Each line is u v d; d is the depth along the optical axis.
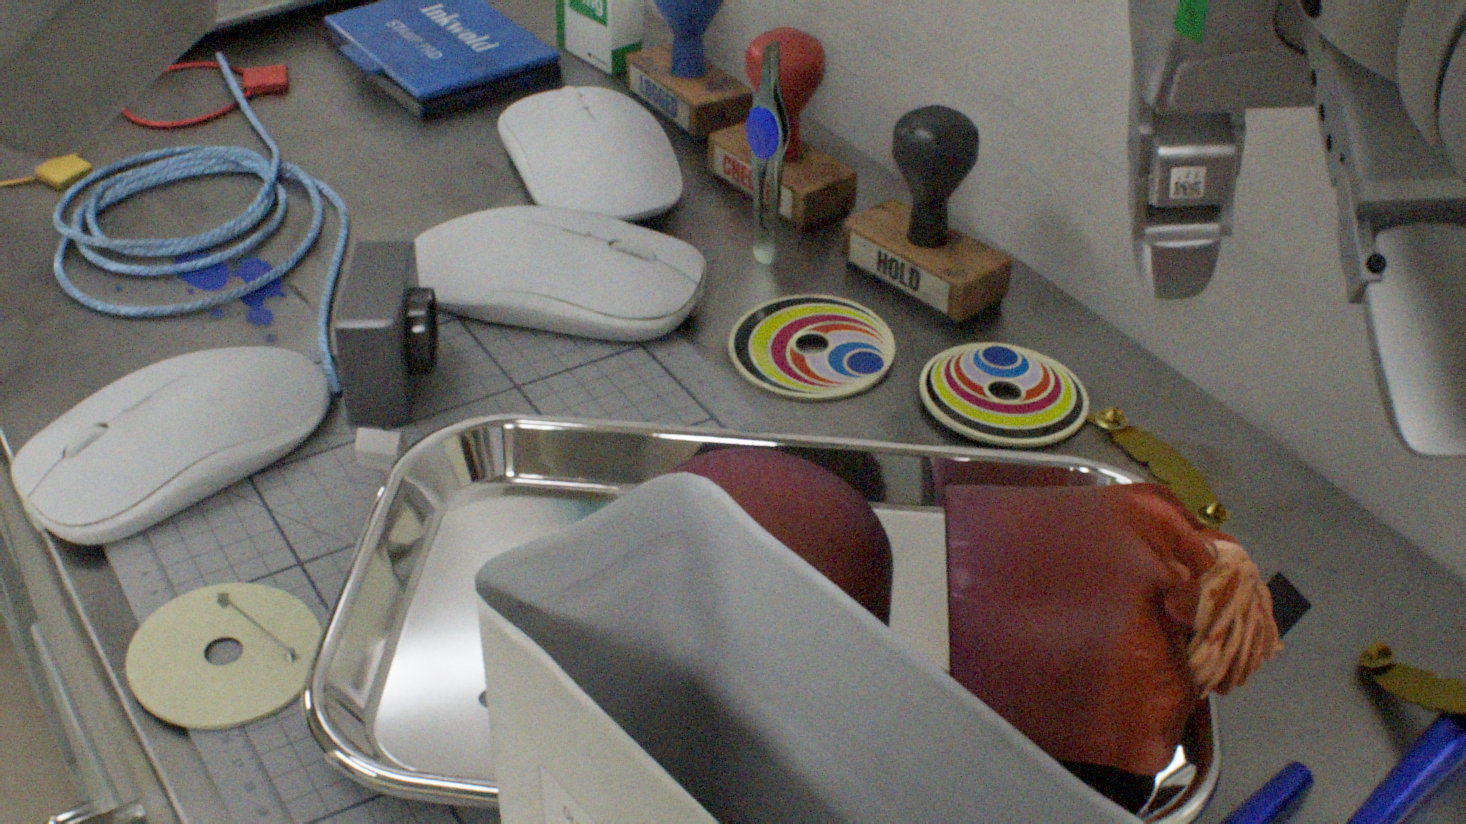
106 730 0.596
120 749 0.566
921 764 0.314
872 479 0.558
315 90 0.801
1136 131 0.412
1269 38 0.340
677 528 0.347
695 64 0.761
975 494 0.455
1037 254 0.690
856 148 0.761
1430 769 0.457
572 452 0.564
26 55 0.145
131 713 0.483
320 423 0.590
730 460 0.464
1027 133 0.669
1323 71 0.315
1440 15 0.213
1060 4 0.627
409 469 0.546
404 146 0.756
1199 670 0.438
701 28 0.749
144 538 0.539
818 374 0.619
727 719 0.370
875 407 0.609
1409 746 0.469
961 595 0.433
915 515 0.556
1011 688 0.433
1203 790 0.442
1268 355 0.597
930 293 0.648
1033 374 0.620
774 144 0.643
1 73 0.144
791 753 0.351
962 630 0.431
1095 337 0.647
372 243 0.601
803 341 0.640
